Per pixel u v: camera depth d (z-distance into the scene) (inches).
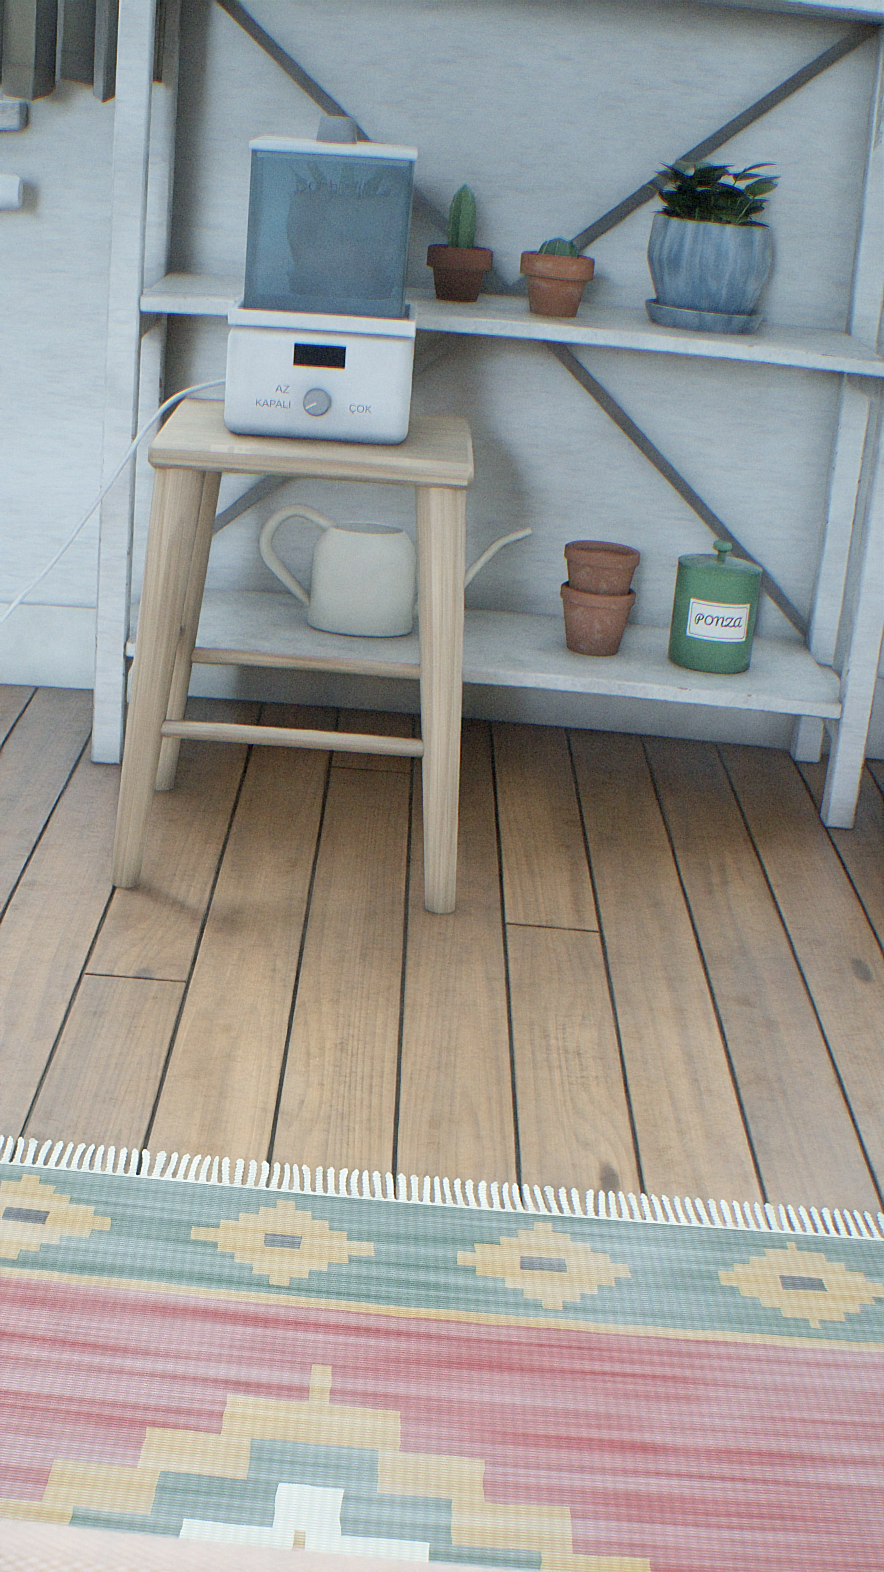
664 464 106.72
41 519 111.99
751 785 107.73
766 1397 59.66
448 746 87.14
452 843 88.92
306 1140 71.90
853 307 100.87
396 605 104.37
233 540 111.62
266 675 114.58
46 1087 74.36
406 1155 71.32
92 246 105.17
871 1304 64.22
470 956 86.14
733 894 93.99
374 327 82.41
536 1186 69.71
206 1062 76.62
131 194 92.30
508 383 106.49
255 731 87.97
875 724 112.42
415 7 98.21
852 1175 71.70
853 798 101.96
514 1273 64.85
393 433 84.32
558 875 94.65
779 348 92.78
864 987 85.78
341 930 87.78
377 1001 81.87
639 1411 58.83
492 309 97.28
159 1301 62.59
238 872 92.90
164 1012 80.09
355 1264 64.88
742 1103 76.04
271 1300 62.92
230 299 94.52
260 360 83.43
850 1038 81.36
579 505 109.02
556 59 98.73
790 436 106.19
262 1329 61.57
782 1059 79.36
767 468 107.09
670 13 97.08
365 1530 53.82
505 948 87.40
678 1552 53.51
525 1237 66.74
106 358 95.90
